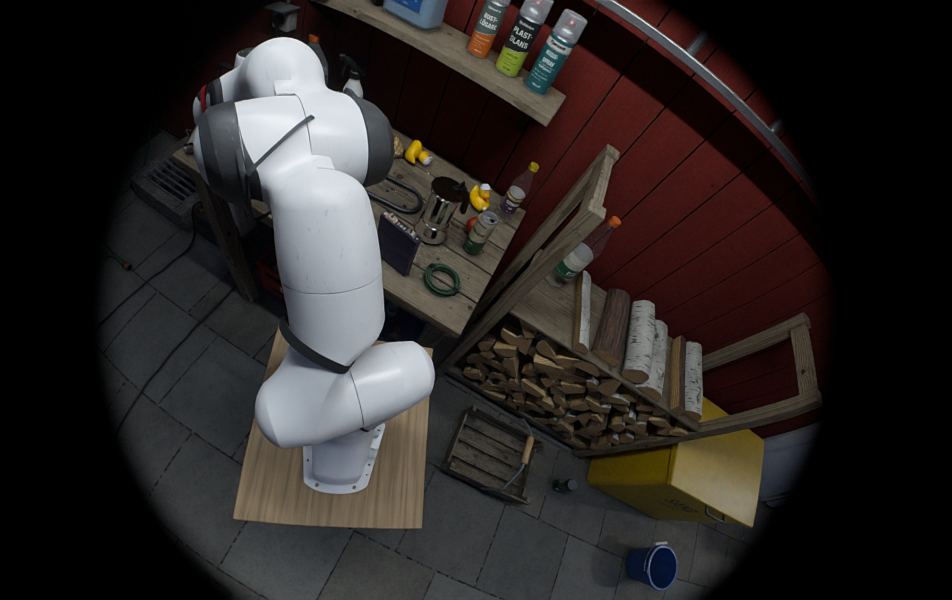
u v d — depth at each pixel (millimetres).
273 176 293
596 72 786
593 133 910
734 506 1280
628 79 766
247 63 308
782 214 818
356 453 639
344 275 314
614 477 1561
